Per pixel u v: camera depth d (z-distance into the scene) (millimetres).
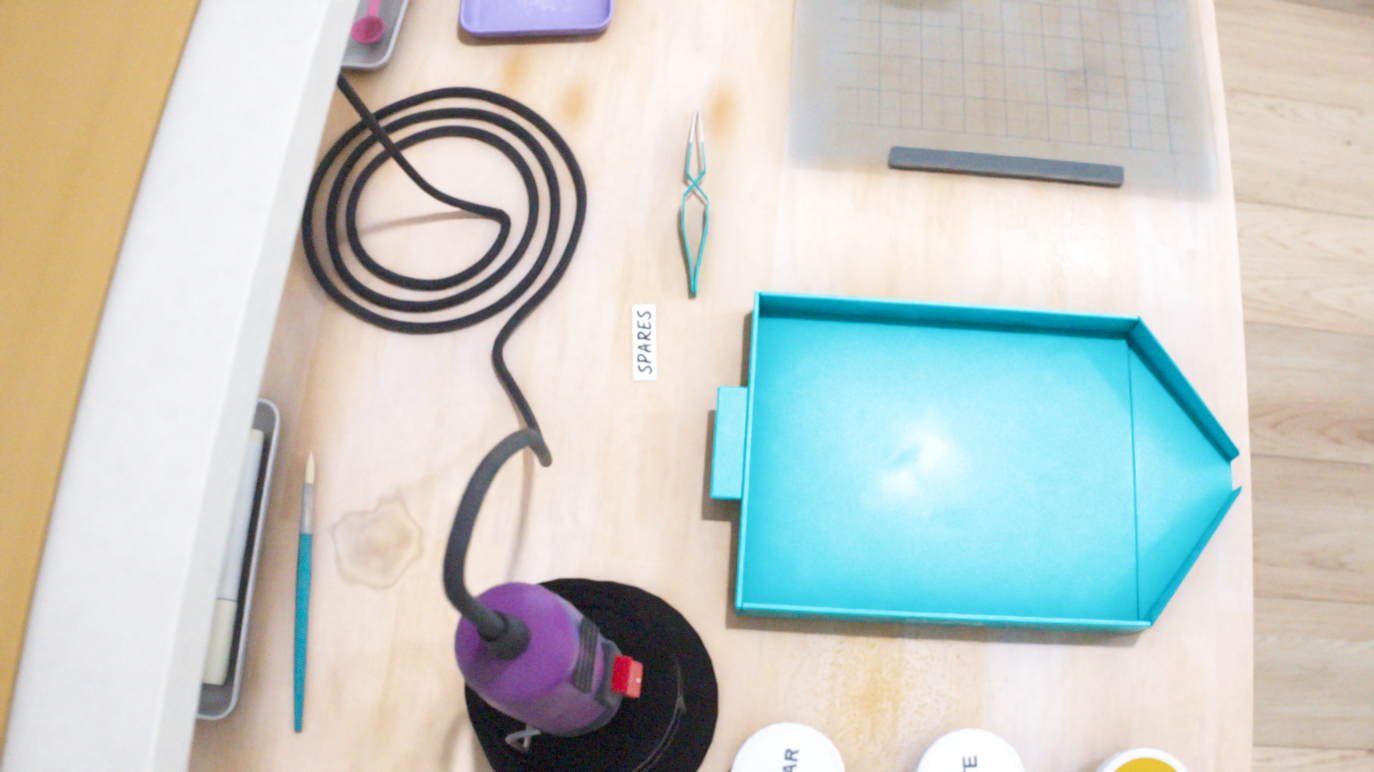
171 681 231
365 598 606
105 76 272
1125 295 651
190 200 263
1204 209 667
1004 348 638
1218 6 1614
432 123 694
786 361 638
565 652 352
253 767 579
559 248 666
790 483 617
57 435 242
